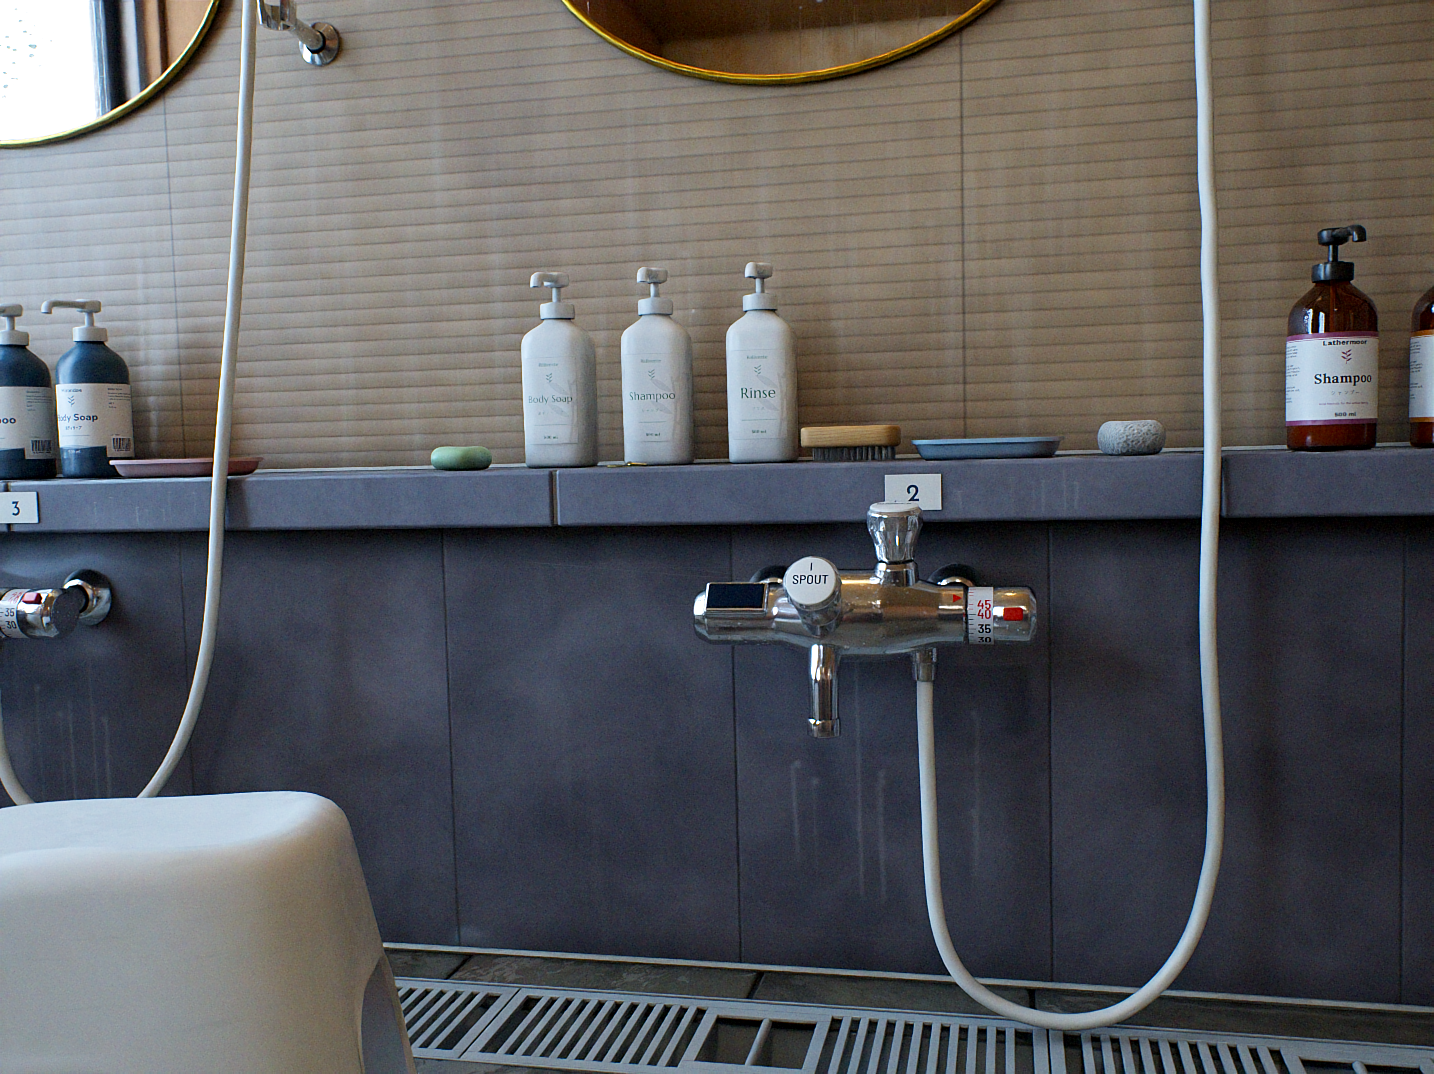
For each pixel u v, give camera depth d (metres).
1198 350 1.326
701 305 1.430
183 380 1.570
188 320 1.563
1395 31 1.267
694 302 1.432
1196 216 1.317
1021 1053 1.183
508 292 1.476
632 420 1.331
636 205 1.437
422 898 1.390
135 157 1.561
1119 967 1.242
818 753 1.288
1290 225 1.300
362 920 0.863
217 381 1.561
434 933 1.390
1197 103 1.309
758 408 1.311
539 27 1.445
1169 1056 1.117
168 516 1.357
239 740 1.422
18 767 1.483
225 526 1.344
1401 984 1.190
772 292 1.413
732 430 1.320
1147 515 1.153
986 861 1.261
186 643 1.426
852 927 1.294
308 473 1.428
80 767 1.466
